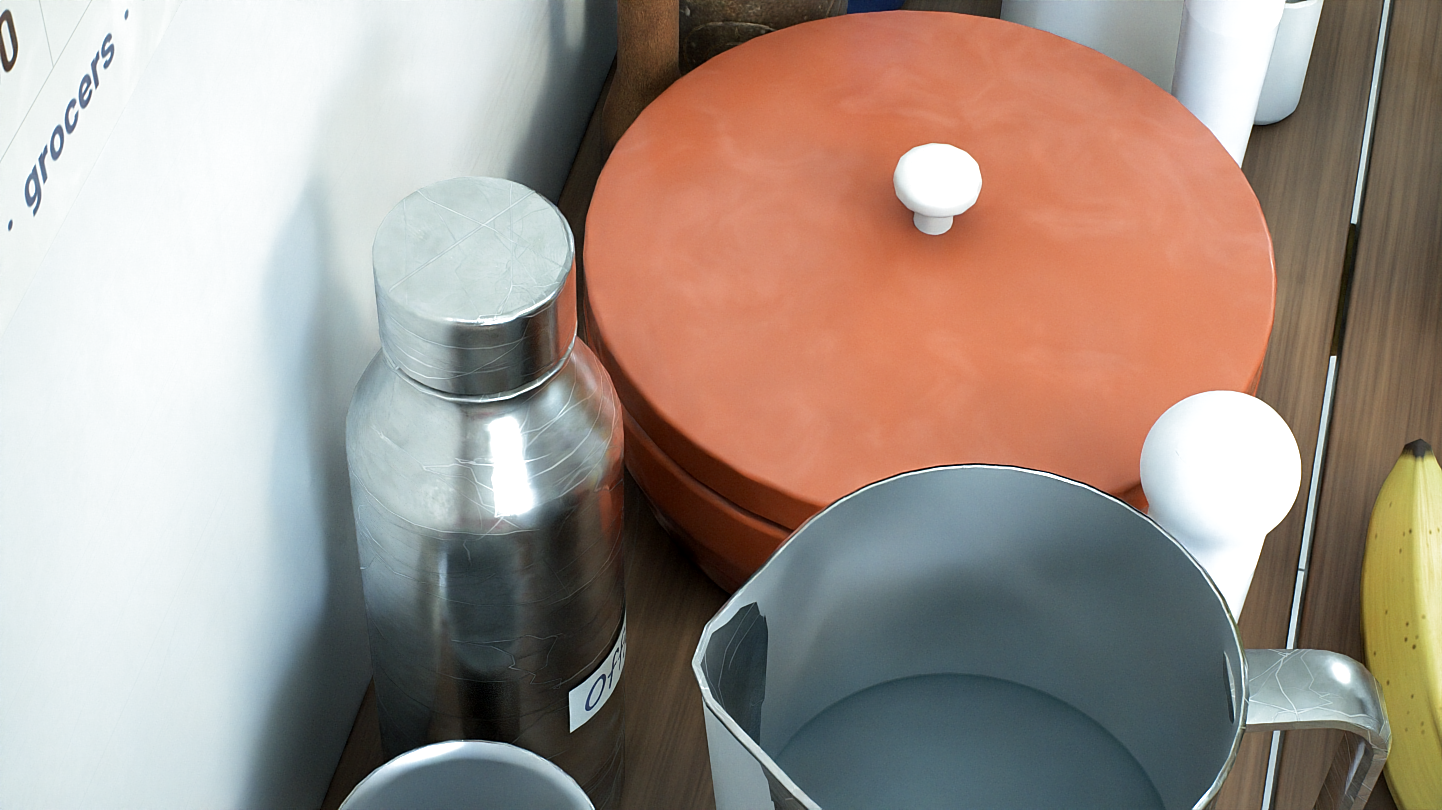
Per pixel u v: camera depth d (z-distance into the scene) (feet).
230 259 2.236
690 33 3.209
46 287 1.878
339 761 2.873
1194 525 2.541
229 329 2.269
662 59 3.082
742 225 2.897
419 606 2.454
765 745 2.441
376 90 2.539
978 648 2.503
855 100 3.012
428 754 2.519
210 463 2.290
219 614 2.396
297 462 2.532
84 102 1.777
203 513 2.299
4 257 1.703
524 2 3.017
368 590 2.524
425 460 2.336
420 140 2.719
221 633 2.412
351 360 2.637
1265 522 2.540
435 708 2.567
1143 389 2.793
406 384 2.325
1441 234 3.352
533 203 2.294
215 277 2.210
